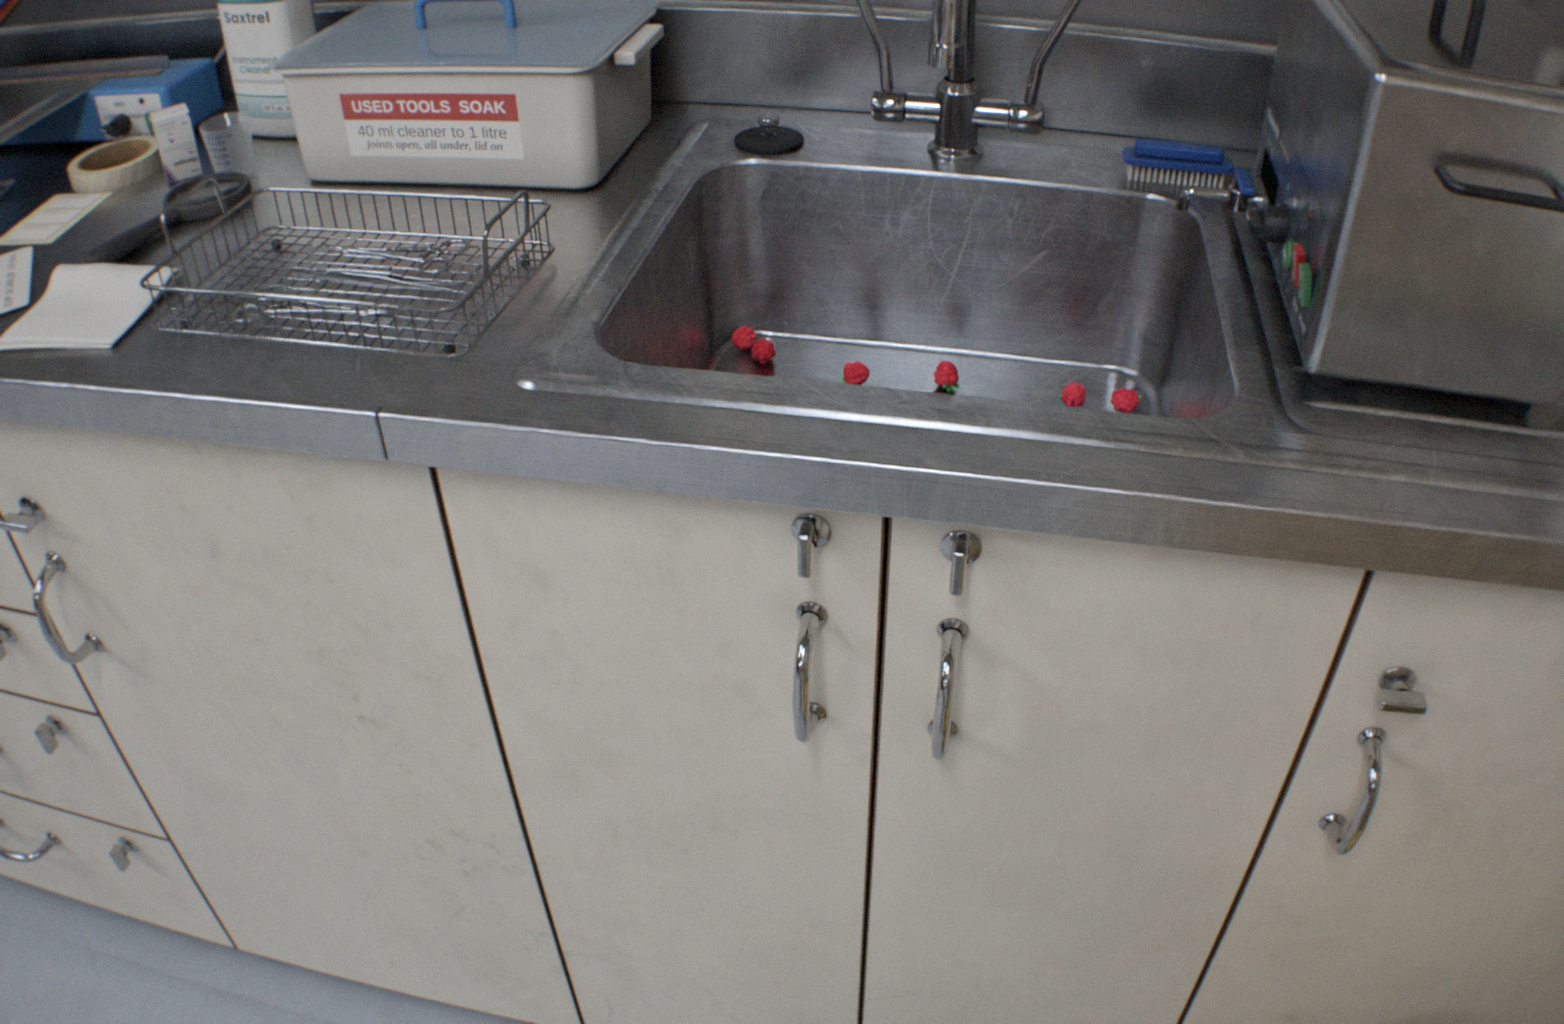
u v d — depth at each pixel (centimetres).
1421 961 95.0
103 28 121.5
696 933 107.8
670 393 75.7
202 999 133.6
